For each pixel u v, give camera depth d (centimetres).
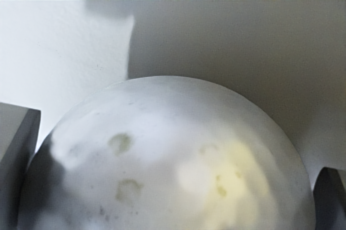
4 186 10.4
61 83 14.3
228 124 11.4
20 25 13.9
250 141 11.4
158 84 12.0
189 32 13.7
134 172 10.8
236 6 13.5
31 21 13.8
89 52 14.0
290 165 11.7
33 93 14.4
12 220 12.1
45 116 14.5
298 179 11.8
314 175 14.7
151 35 13.8
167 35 13.8
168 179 10.8
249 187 11.0
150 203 10.7
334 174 12.9
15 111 12.6
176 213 10.7
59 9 13.7
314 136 14.4
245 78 14.0
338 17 13.4
